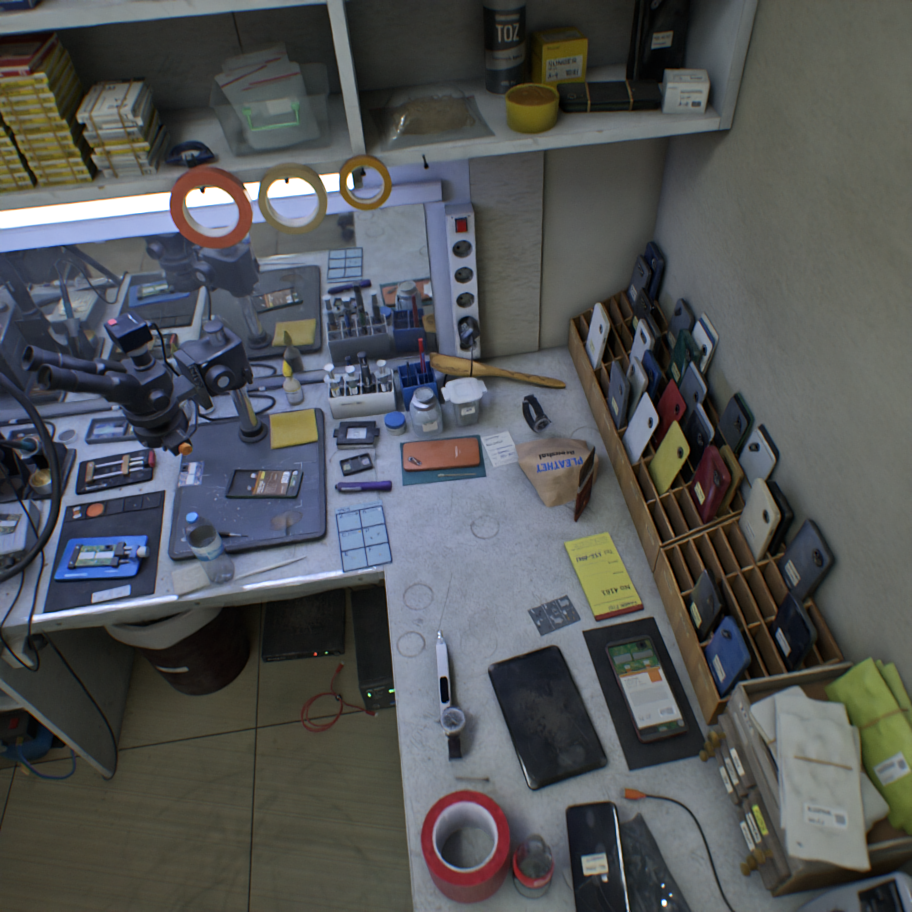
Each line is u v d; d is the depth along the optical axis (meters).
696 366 1.319
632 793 1.083
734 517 1.241
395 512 1.451
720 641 1.093
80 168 1.078
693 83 1.127
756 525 1.159
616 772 1.111
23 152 1.052
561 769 1.108
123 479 1.526
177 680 1.926
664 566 1.257
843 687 0.974
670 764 1.115
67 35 1.144
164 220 1.360
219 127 1.197
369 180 1.379
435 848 0.960
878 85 0.815
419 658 1.246
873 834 0.902
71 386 1.194
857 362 0.924
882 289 0.857
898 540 0.893
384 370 1.558
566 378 1.683
